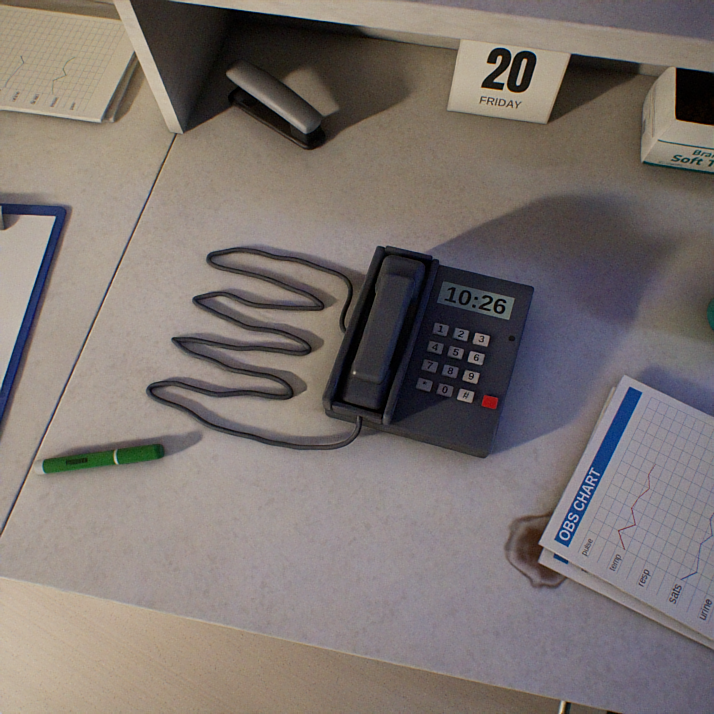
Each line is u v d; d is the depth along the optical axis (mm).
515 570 556
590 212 714
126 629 1257
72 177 738
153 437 608
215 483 589
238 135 763
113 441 606
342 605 545
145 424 613
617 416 601
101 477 592
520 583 551
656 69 792
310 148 748
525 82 729
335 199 723
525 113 760
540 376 632
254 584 552
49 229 703
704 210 714
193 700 1205
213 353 644
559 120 770
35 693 1212
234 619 540
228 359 641
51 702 1205
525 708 1197
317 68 809
